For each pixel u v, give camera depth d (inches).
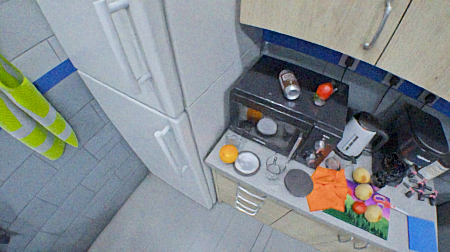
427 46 12.77
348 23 15.88
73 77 29.85
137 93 15.58
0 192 21.91
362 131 27.23
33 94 19.68
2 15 15.27
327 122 24.34
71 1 13.84
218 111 31.04
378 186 28.88
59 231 36.59
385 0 12.46
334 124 24.14
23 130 20.76
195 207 60.31
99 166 44.22
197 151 31.18
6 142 21.63
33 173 27.68
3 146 21.27
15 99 17.53
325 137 24.30
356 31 15.99
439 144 19.95
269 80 29.73
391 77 26.60
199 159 33.38
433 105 25.01
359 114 29.82
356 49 17.26
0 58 15.61
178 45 15.81
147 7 11.10
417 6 11.22
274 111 25.96
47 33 22.24
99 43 17.01
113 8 10.12
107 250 49.02
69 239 40.24
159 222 56.44
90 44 18.28
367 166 31.53
